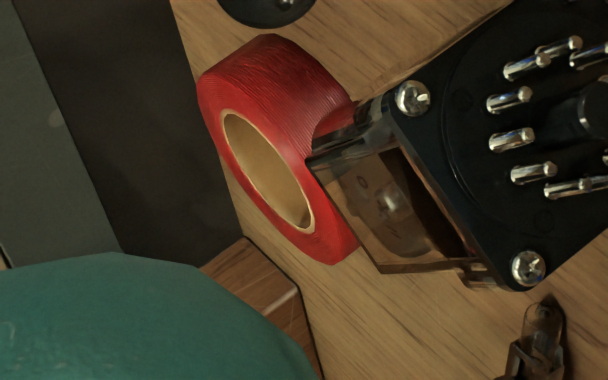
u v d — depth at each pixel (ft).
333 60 1.032
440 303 1.163
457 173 0.655
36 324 0.186
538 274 0.661
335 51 1.018
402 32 0.904
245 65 1.071
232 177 1.461
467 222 0.658
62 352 0.181
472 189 0.654
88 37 2.752
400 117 0.653
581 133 0.625
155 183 2.504
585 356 0.980
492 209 0.656
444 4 0.833
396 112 0.653
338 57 1.020
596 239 0.856
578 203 0.669
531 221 0.662
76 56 2.725
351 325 1.429
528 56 0.668
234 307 0.198
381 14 0.914
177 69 2.666
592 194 0.672
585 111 0.617
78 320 0.186
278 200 1.170
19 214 1.429
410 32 0.895
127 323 0.186
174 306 0.190
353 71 1.013
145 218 2.460
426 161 0.655
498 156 0.659
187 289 0.198
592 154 0.674
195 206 2.460
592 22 0.686
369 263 1.255
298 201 1.166
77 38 2.754
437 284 1.141
